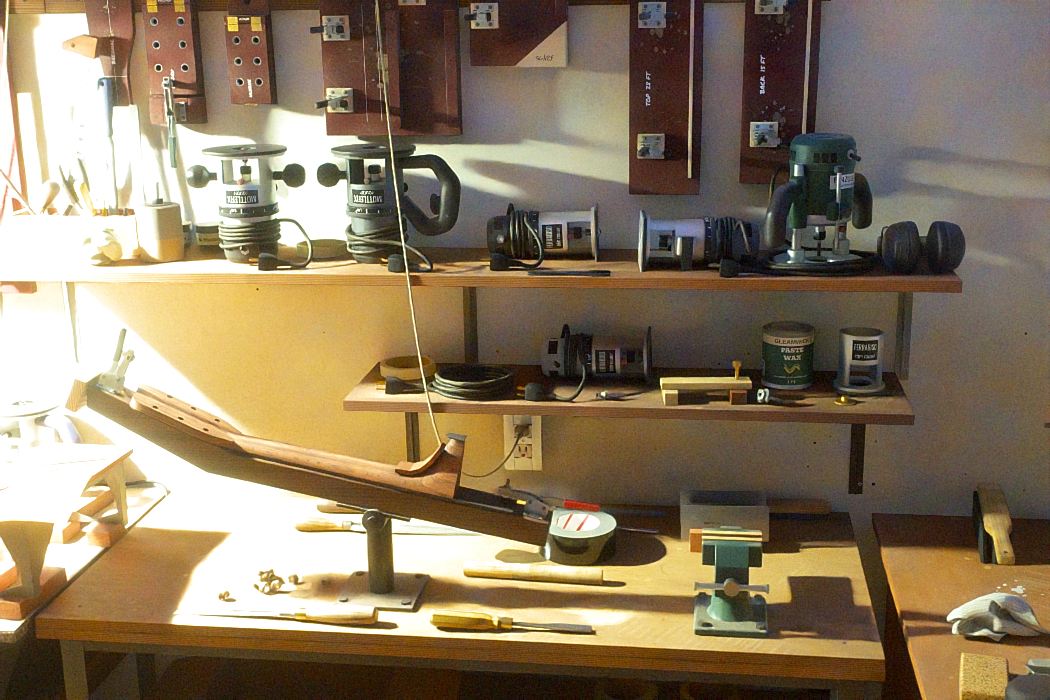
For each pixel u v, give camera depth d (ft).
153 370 8.504
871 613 6.744
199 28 7.894
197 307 8.352
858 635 6.518
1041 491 7.907
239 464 6.896
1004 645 6.397
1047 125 7.375
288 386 8.404
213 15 7.862
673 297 7.914
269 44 7.727
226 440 6.879
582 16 7.569
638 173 7.638
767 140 7.158
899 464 7.985
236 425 8.523
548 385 7.697
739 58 7.509
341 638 6.658
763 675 6.489
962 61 7.350
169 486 8.701
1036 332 7.672
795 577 7.169
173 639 6.790
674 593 7.004
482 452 8.337
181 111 7.859
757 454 8.091
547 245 7.519
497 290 8.053
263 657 6.851
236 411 8.498
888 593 8.048
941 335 7.752
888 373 7.813
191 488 8.683
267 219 7.608
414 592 7.011
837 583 7.089
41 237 7.895
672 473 8.198
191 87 7.818
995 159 7.459
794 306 7.827
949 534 7.696
